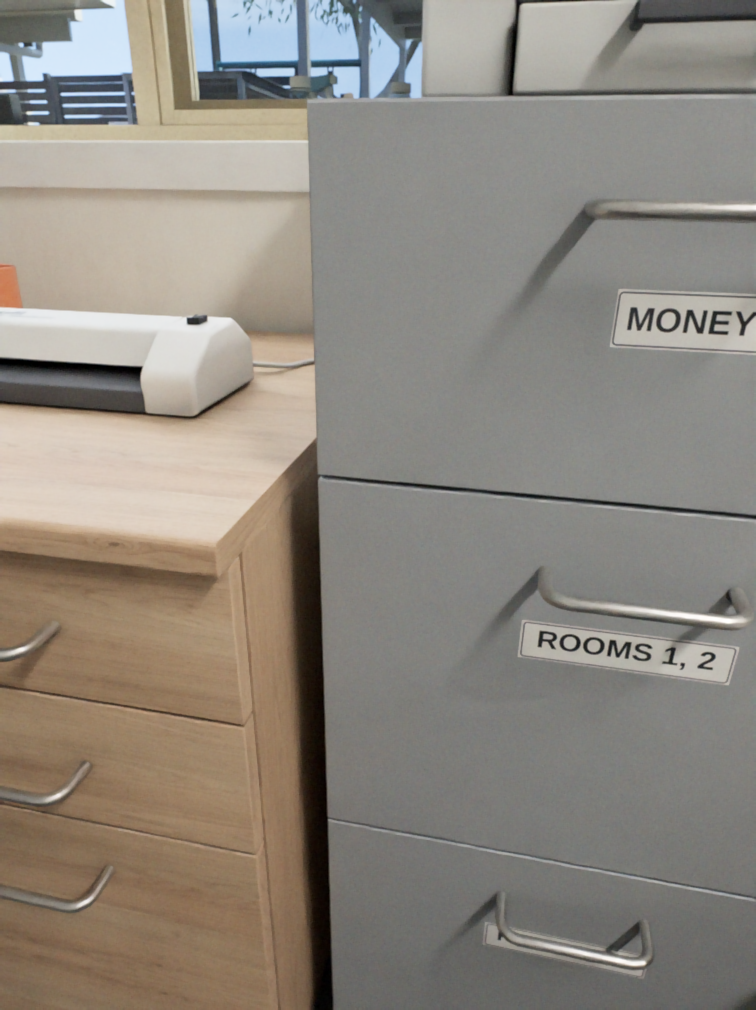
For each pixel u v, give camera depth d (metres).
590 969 0.646
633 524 0.454
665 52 0.424
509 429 0.444
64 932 0.669
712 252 0.379
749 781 0.520
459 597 0.505
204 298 1.095
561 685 0.519
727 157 0.359
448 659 0.531
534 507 0.463
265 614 0.517
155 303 1.116
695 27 0.416
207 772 0.529
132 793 0.558
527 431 0.442
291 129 1.077
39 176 1.050
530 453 0.448
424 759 0.579
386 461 0.472
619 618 0.485
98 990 0.702
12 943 0.698
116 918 0.639
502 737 0.552
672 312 0.395
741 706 0.494
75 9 6.406
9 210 1.102
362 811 0.621
